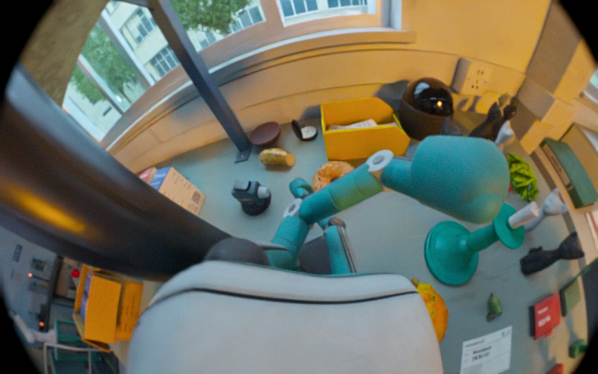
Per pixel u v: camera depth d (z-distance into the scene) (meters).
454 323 0.139
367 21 0.244
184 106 0.356
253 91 0.345
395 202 0.253
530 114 0.188
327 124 0.361
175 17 0.131
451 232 0.190
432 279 0.180
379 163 0.059
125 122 0.432
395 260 0.210
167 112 0.384
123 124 0.437
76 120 0.344
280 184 0.326
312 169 0.327
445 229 0.201
